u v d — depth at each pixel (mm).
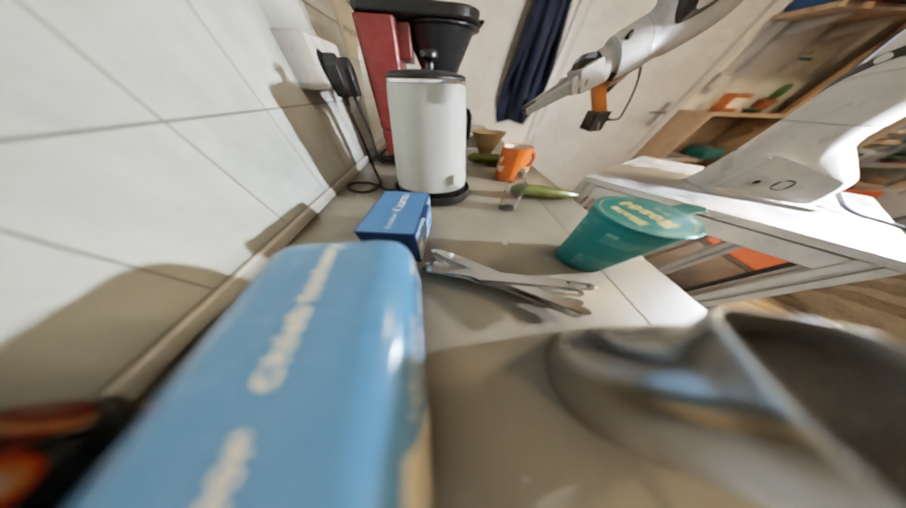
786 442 51
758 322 81
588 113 449
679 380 75
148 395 135
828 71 1063
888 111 248
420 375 100
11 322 96
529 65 948
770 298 710
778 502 57
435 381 147
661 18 296
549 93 394
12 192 97
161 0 150
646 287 226
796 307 683
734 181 359
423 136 261
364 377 69
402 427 65
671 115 1237
